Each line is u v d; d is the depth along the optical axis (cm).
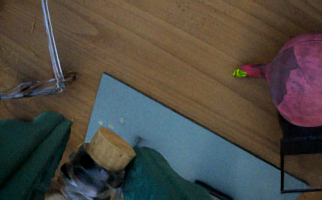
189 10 22.2
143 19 23.9
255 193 27.7
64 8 26.2
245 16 20.8
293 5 18.9
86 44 27.2
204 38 22.8
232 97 24.3
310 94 14.6
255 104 23.8
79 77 29.4
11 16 29.3
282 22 19.8
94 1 24.8
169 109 26.9
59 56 29.2
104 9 24.8
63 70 29.8
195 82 24.9
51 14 27.1
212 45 22.8
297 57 15.2
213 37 22.5
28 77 32.6
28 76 32.5
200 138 27.0
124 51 26.1
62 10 26.4
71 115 32.5
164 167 7.1
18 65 32.4
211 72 24.0
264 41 21.1
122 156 7.9
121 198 36.2
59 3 26.2
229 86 23.9
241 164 26.7
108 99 28.9
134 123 29.1
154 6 23.1
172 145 28.6
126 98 28.0
